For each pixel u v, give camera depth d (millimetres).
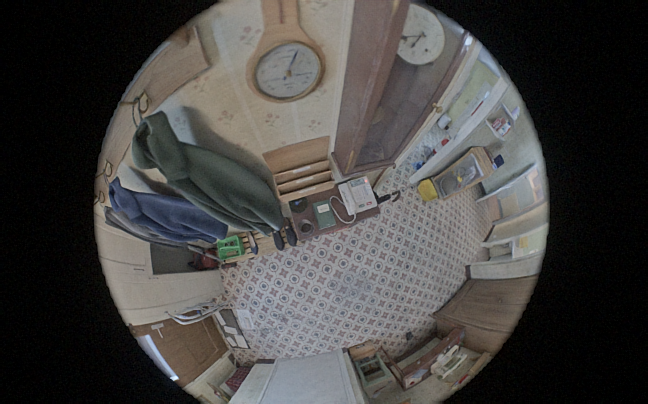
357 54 173
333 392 430
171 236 365
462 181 1238
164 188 333
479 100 959
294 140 466
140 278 260
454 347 435
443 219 1690
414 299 1349
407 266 1494
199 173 270
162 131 116
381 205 1730
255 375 647
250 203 552
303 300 1371
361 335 1221
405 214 1701
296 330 1240
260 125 350
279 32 107
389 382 475
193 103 174
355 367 1023
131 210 145
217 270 1356
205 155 260
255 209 584
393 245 1578
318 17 89
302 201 897
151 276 390
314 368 842
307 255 1531
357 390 402
